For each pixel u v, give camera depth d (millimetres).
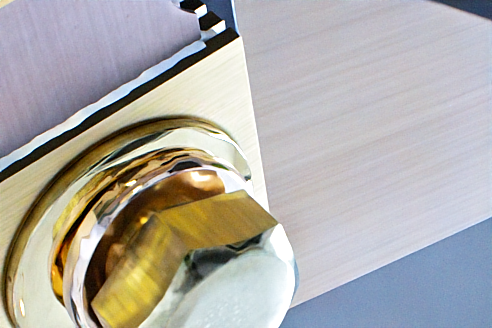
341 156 192
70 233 107
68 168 104
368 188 201
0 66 96
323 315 993
